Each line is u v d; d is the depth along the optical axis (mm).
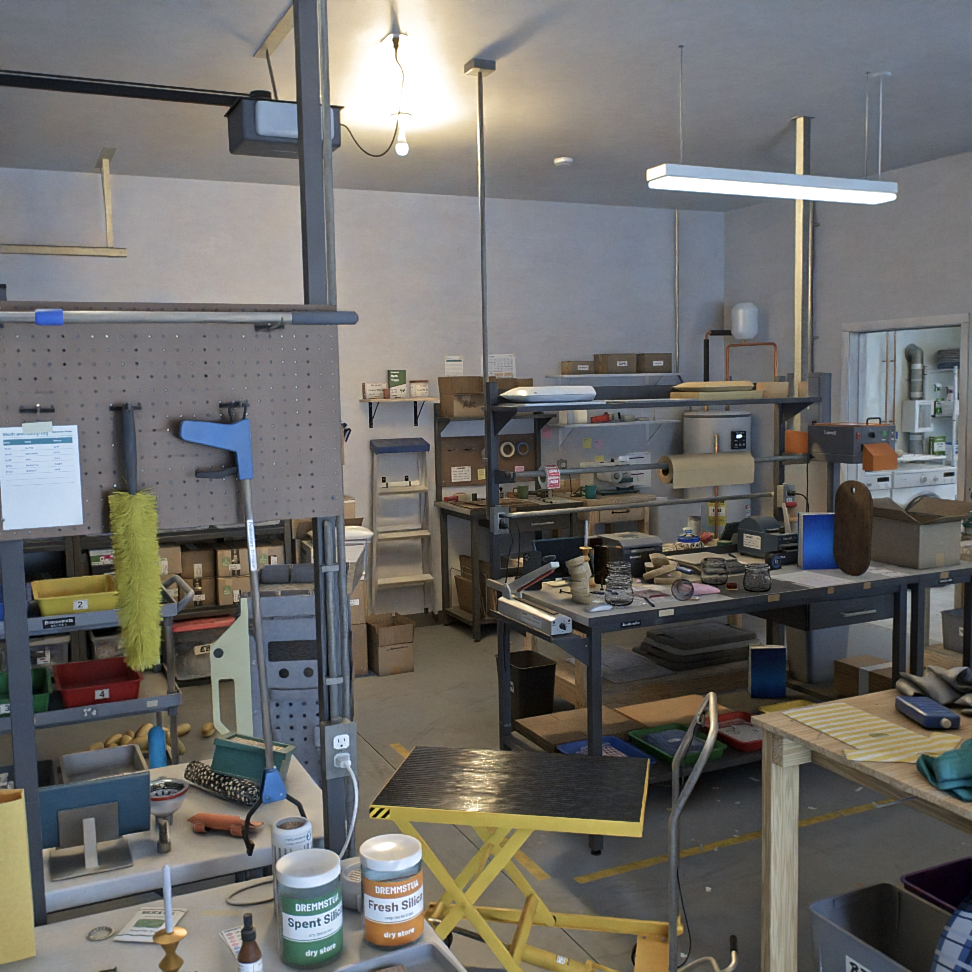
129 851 2231
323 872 1774
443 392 7223
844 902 2711
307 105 2069
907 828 3965
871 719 2567
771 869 2620
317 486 2115
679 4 3639
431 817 2691
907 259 6618
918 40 4087
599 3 3614
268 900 2010
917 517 4730
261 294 6752
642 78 4526
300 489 2100
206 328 1996
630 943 3197
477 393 7101
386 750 4926
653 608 3788
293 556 6400
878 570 4429
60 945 1869
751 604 3958
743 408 8171
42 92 4551
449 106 4919
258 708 3532
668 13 3727
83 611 3850
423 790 2811
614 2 3607
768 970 2652
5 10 3564
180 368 1982
